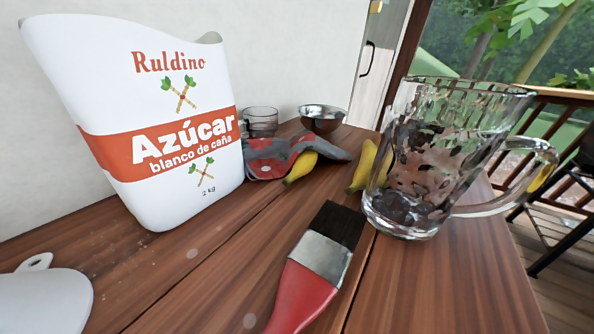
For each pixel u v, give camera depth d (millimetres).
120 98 127
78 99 116
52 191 199
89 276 158
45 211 200
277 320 127
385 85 1537
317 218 204
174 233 198
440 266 179
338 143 411
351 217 206
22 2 150
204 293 151
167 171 170
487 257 190
